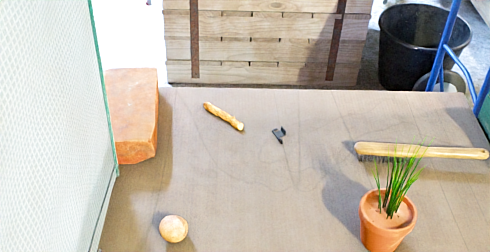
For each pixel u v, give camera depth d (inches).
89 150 33.82
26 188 23.95
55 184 27.11
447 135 47.66
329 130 47.56
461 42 86.13
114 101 45.39
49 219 26.66
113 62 92.45
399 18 90.54
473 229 40.03
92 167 34.93
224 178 42.86
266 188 42.25
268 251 37.90
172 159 44.20
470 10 110.51
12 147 21.85
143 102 45.46
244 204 40.97
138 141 42.20
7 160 21.33
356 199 41.76
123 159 43.20
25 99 23.07
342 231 39.44
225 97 50.42
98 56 35.19
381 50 86.57
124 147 42.40
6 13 20.87
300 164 44.33
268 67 87.18
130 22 102.15
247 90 51.33
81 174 32.43
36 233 25.00
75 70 30.23
